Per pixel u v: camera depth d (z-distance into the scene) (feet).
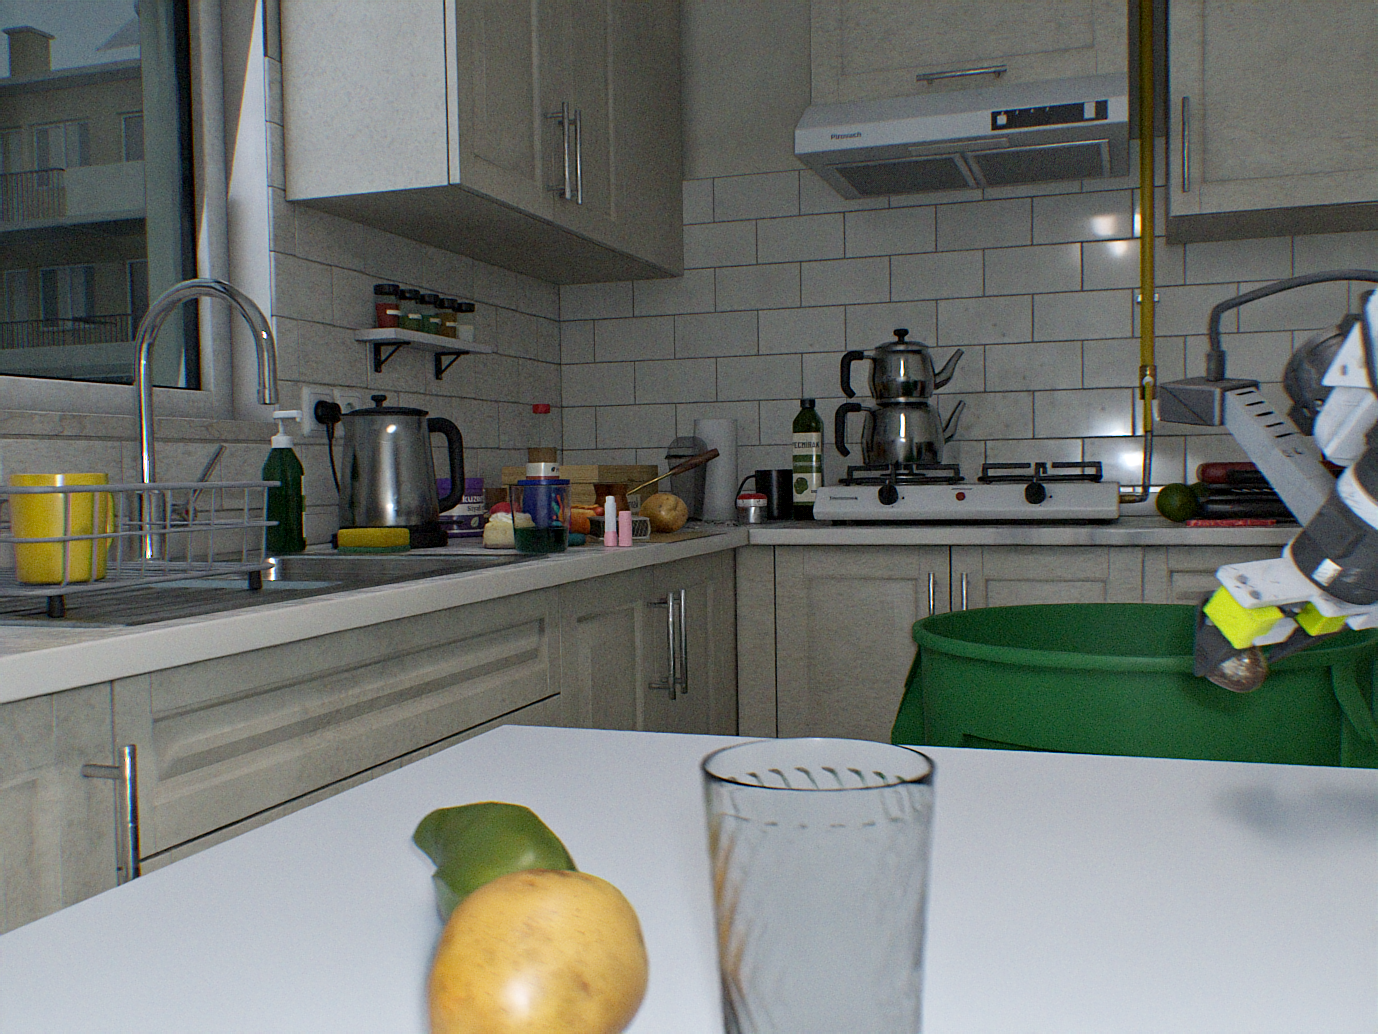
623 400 10.110
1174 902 2.036
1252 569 2.346
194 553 6.134
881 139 7.883
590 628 6.051
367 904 2.094
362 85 6.736
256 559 5.893
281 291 6.897
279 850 2.405
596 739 3.355
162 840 3.350
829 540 7.824
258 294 6.880
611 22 8.535
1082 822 2.499
